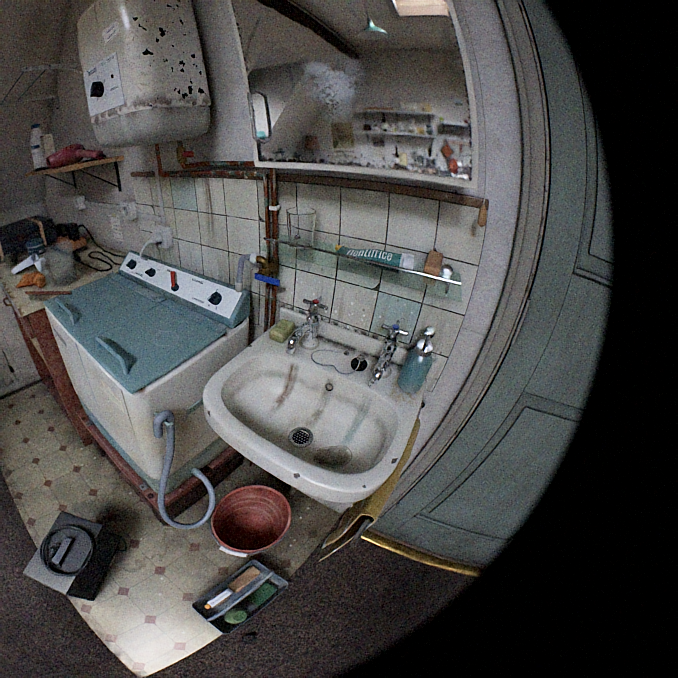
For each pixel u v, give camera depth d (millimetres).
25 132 1662
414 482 397
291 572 495
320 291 646
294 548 593
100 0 562
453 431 324
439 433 356
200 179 878
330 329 633
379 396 432
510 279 224
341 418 513
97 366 689
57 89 1499
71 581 458
